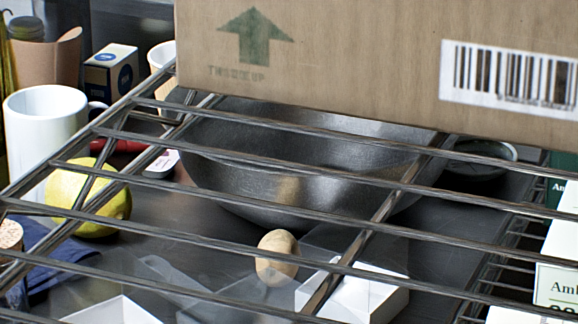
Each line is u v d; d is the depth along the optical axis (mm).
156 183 464
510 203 452
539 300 996
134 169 534
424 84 490
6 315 394
